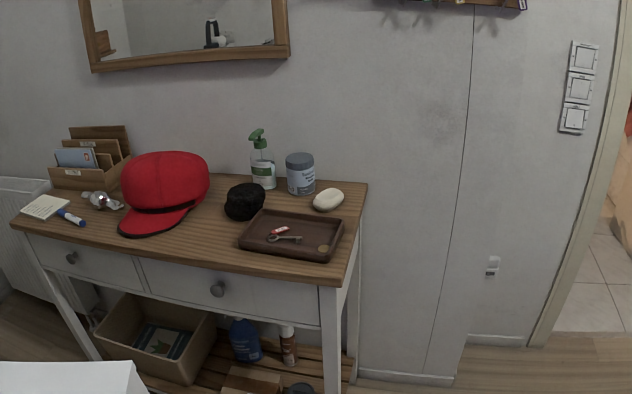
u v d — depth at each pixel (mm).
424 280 1100
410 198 978
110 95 1045
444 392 1301
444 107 839
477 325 1427
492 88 787
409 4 745
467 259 1027
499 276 1287
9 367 562
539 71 921
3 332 1577
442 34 759
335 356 829
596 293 1602
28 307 1744
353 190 952
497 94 790
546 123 986
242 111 972
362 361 1358
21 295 1822
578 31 832
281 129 971
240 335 1214
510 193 1124
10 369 558
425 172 932
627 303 1505
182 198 850
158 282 862
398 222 1023
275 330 1383
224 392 1113
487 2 684
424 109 854
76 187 1044
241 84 934
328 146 963
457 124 851
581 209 1069
